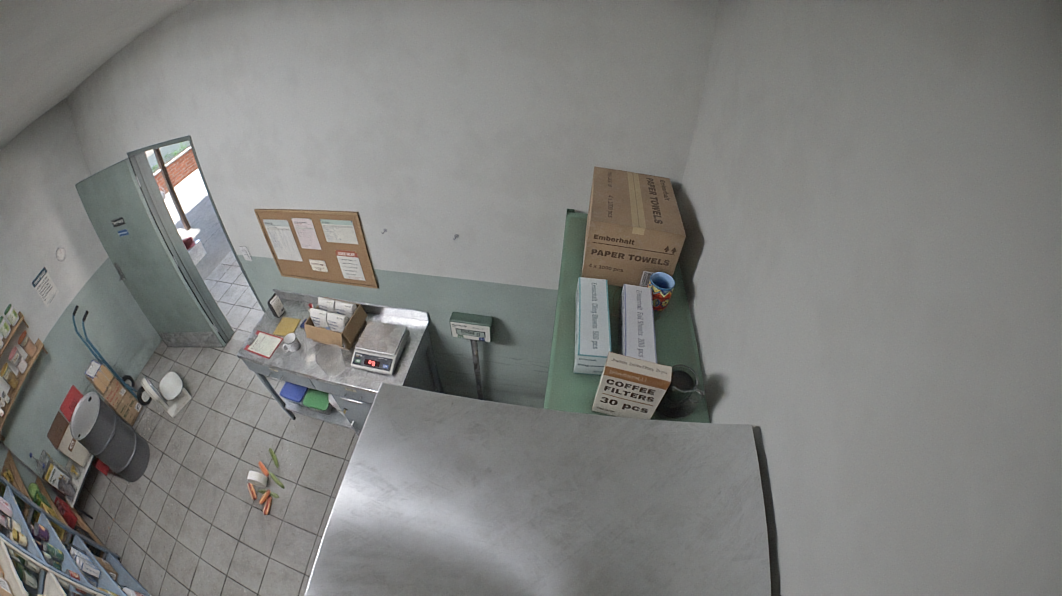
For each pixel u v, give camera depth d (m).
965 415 0.198
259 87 1.345
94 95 1.236
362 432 0.643
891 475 0.295
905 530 0.235
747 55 0.803
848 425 0.411
